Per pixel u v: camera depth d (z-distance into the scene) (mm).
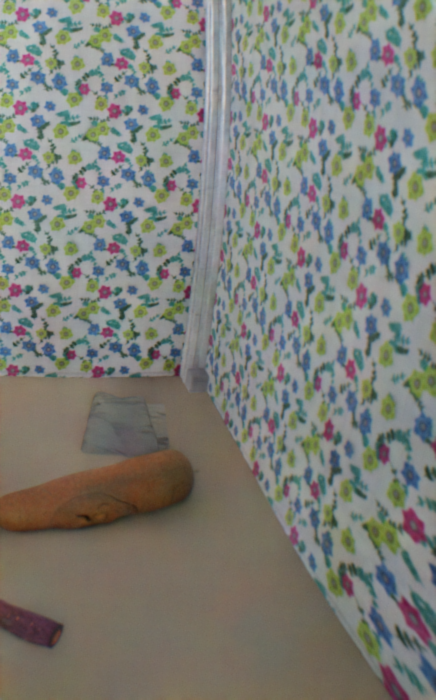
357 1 401
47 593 405
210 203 768
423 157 322
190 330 802
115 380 831
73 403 764
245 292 671
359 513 346
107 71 778
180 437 663
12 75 784
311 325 485
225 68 740
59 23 771
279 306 566
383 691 319
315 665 326
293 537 437
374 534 327
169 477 492
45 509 481
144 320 827
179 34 765
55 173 801
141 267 815
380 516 323
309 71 507
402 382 324
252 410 603
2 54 780
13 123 793
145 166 794
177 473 494
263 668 323
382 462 330
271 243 601
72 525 482
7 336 839
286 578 395
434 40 303
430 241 310
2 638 353
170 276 815
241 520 484
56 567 440
